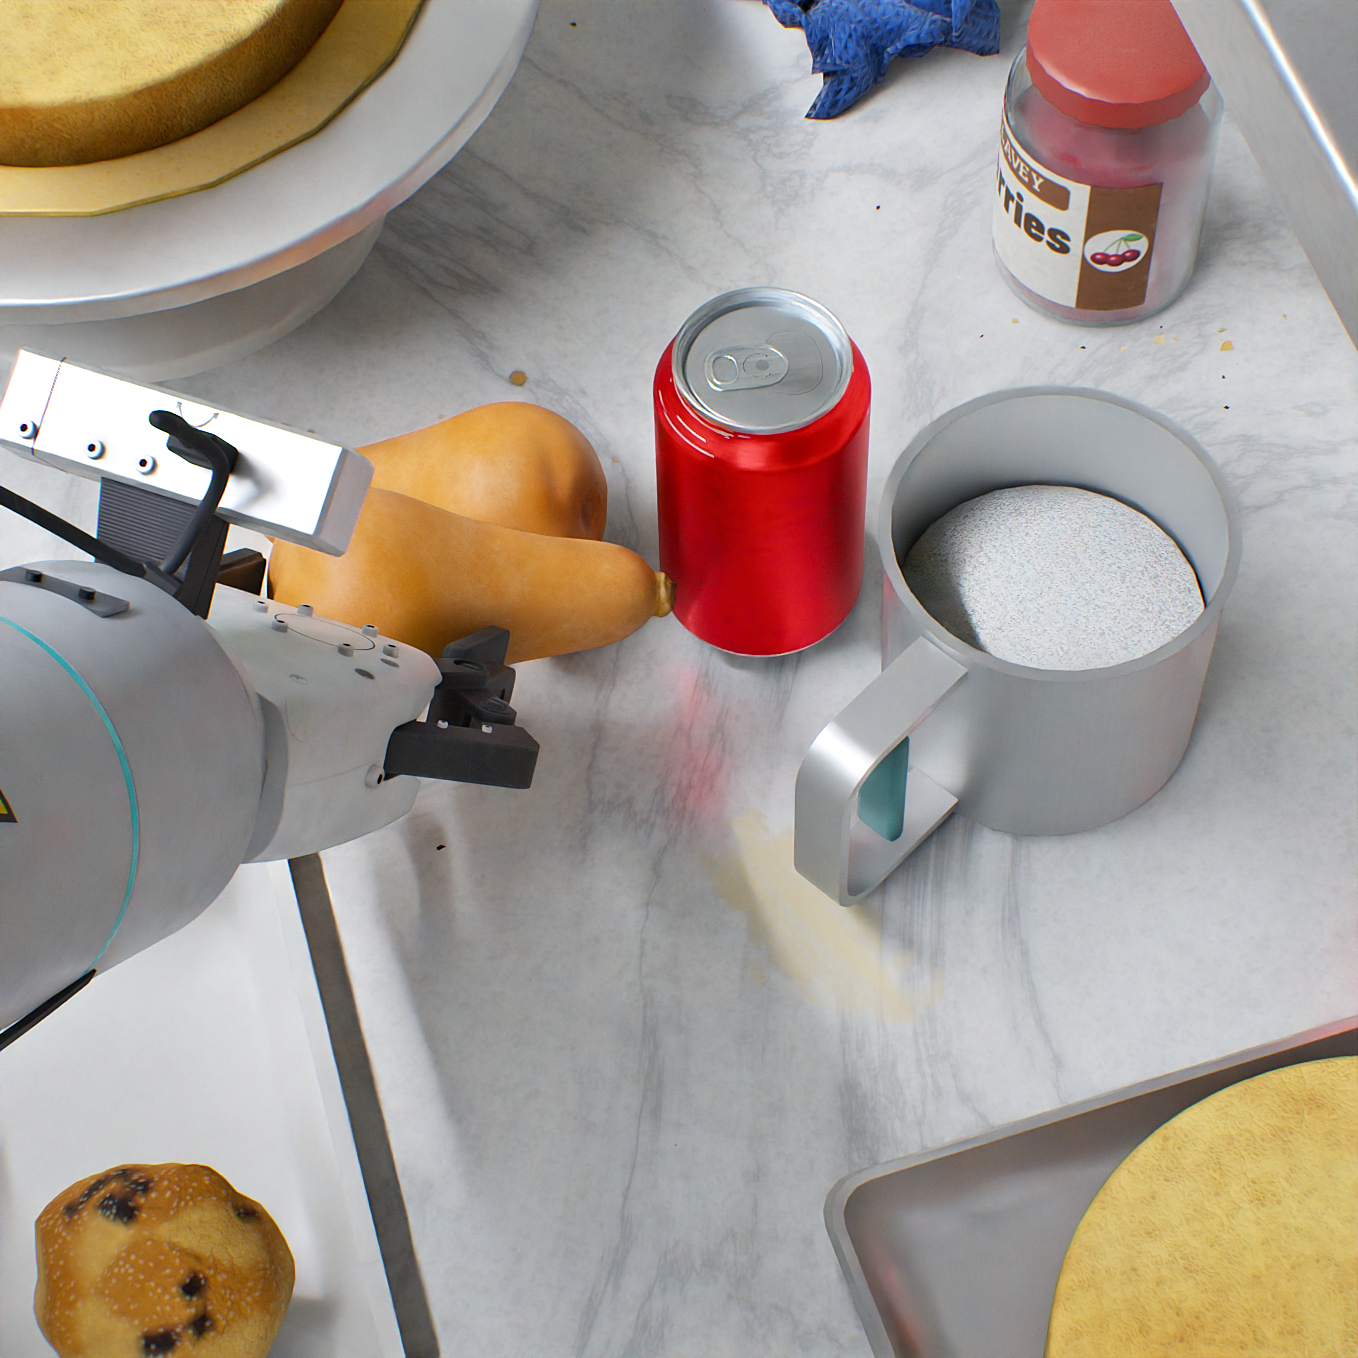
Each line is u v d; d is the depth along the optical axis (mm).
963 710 1000
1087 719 989
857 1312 968
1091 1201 984
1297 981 1023
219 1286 907
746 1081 1008
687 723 1077
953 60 1229
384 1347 946
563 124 1216
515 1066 1012
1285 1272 935
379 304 1172
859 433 1006
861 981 1026
